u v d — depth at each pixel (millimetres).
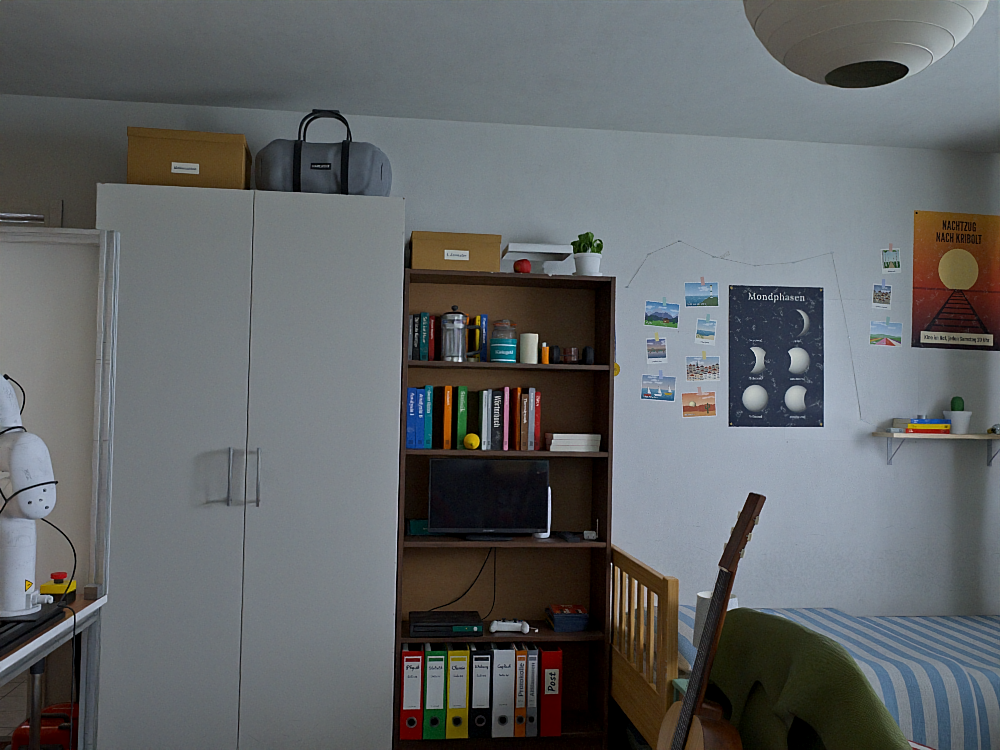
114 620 2995
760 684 2103
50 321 2607
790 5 1416
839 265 3968
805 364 3934
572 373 3788
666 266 3872
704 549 3858
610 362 3533
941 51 1446
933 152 4038
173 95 3533
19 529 2154
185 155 3200
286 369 3086
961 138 3873
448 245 3479
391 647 3104
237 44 3013
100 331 2582
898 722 2844
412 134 3753
